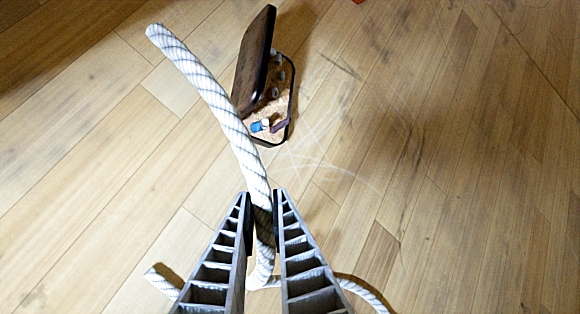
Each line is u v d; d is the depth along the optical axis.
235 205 0.174
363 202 0.437
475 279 0.506
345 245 0.408
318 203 0.404
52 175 0.284
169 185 0.327
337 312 0.108
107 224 0.295
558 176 0.700
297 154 0.405
